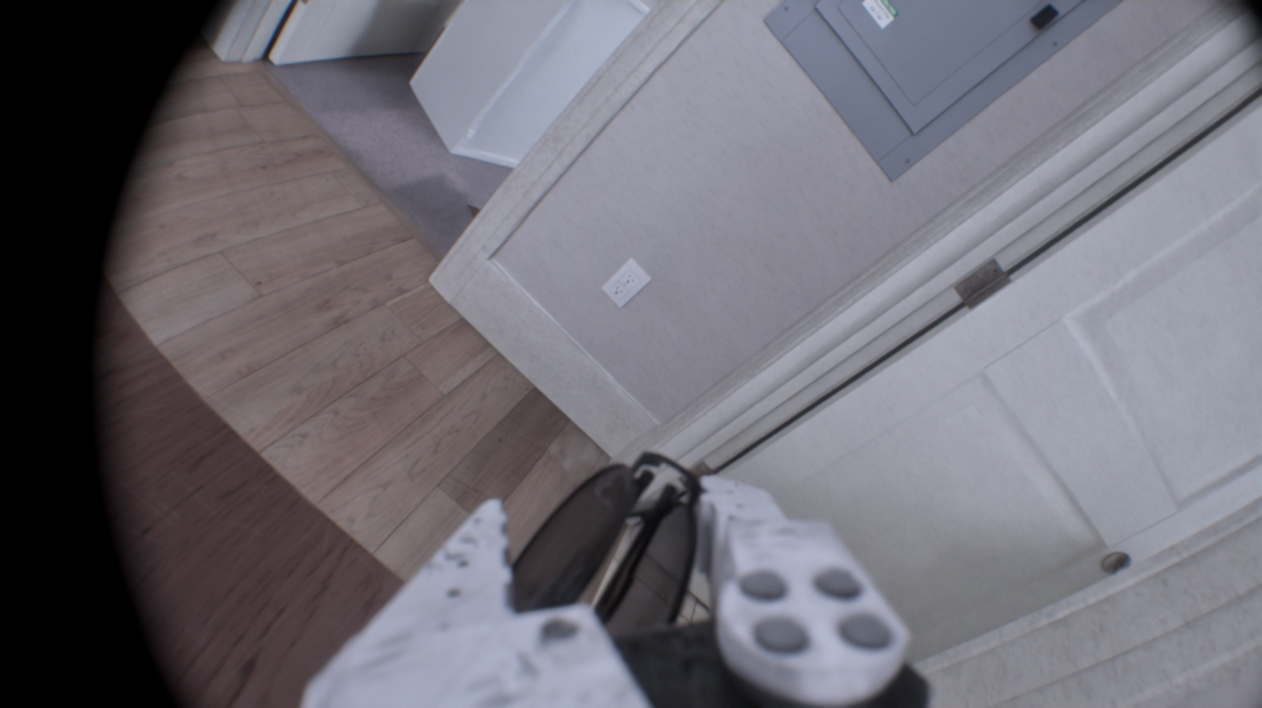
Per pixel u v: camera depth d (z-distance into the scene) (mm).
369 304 1205
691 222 1237
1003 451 1138
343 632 195
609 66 1104
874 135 1096
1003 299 995
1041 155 926
